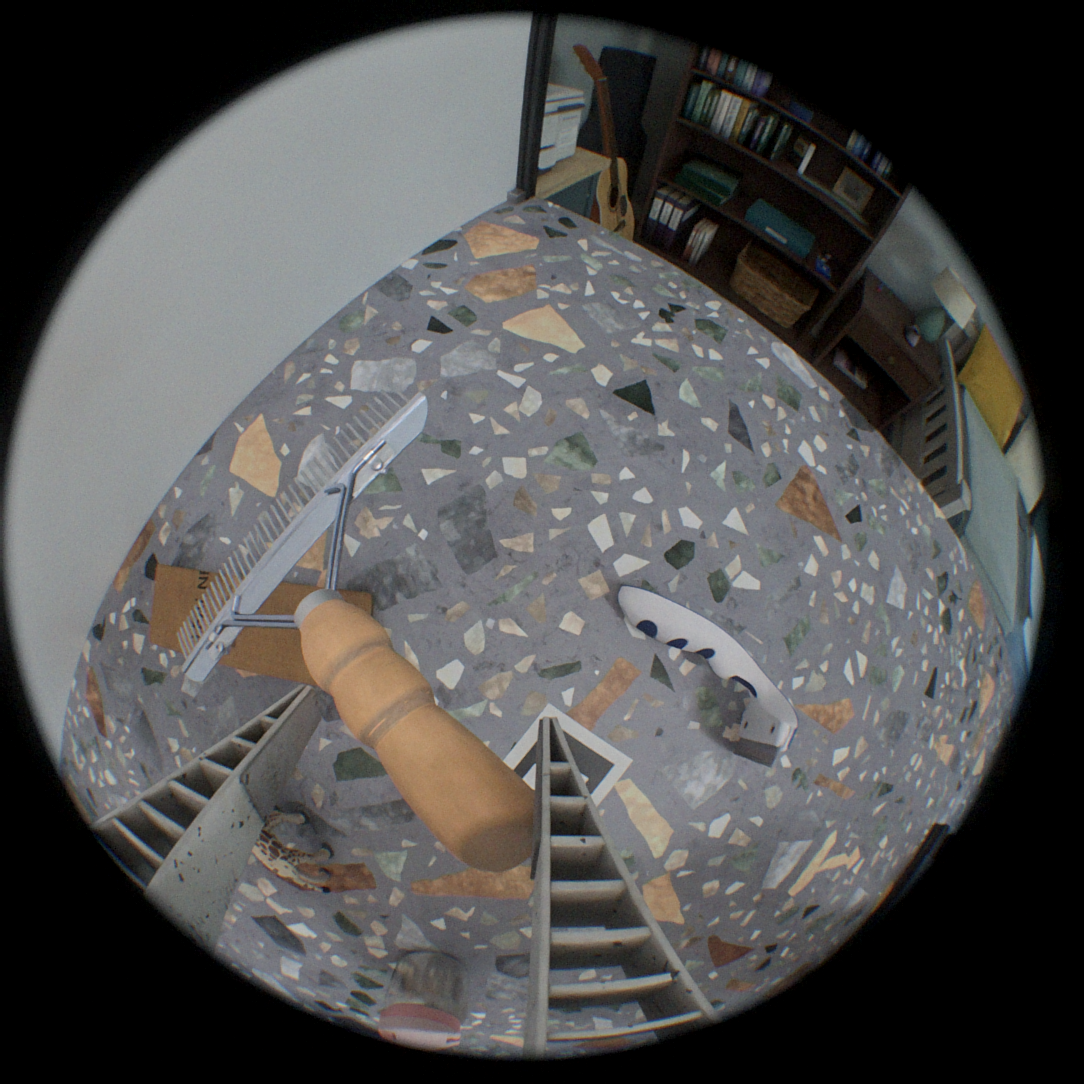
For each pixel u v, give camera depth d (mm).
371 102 205
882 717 321
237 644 305
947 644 346
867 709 323
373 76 173
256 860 255
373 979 223
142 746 268
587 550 350
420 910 259
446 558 342
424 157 315
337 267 354
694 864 282
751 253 1477
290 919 238
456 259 432
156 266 179
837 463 393
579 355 401
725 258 1624
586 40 633
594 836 76
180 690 292
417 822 284
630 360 404
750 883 273
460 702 313
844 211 861
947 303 741
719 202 1184
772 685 275
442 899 265
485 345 398
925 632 348
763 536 364
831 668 334
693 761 309
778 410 404
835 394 421
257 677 304
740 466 381
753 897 268
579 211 853
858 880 260
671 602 300
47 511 185
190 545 328
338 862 267
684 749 311
